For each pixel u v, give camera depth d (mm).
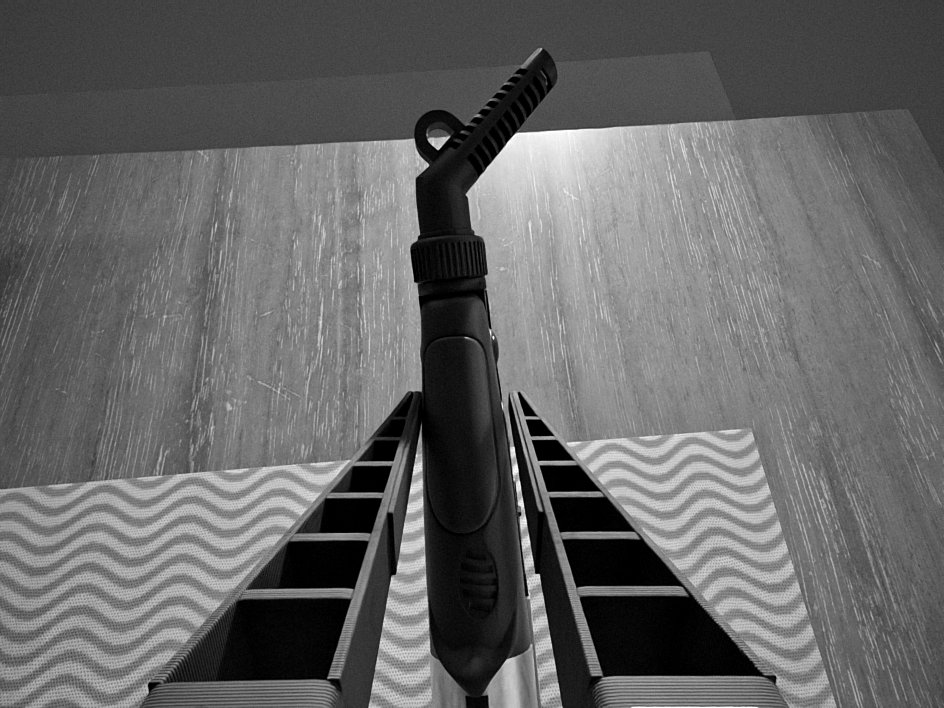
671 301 390
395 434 136
